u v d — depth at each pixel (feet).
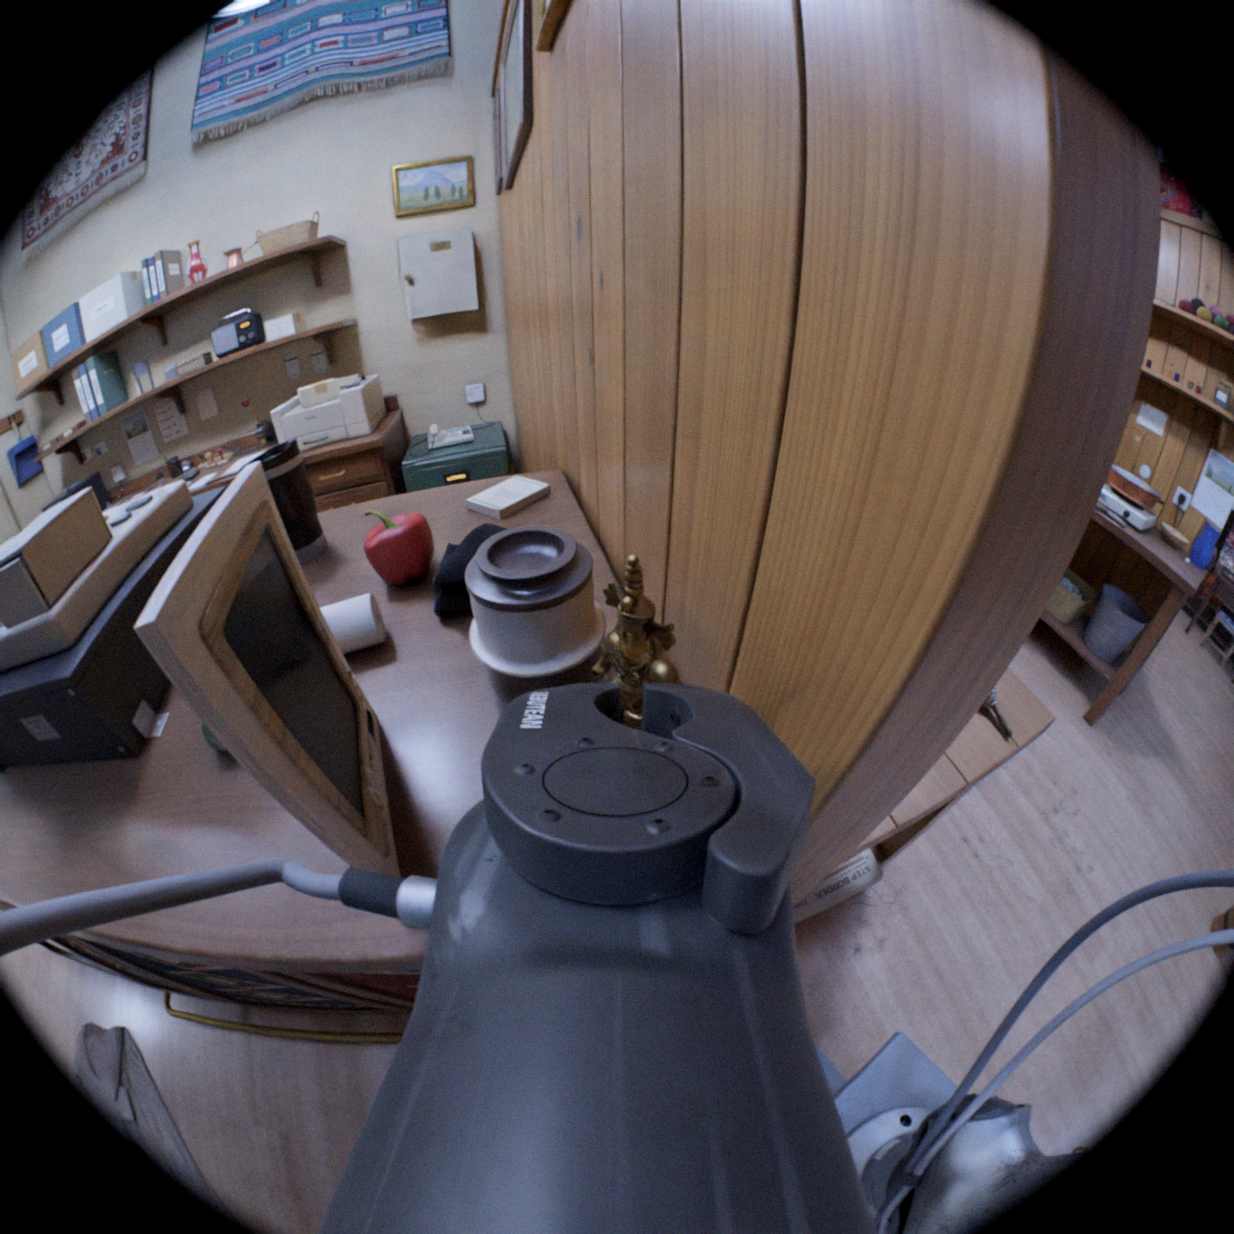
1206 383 1.966
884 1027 2.150
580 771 0.258
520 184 2.391
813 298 0.418
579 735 0.314
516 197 2.701
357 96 2.888
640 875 0.185
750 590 0.749
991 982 2.160
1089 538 4.817
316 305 4.809
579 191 1.142
